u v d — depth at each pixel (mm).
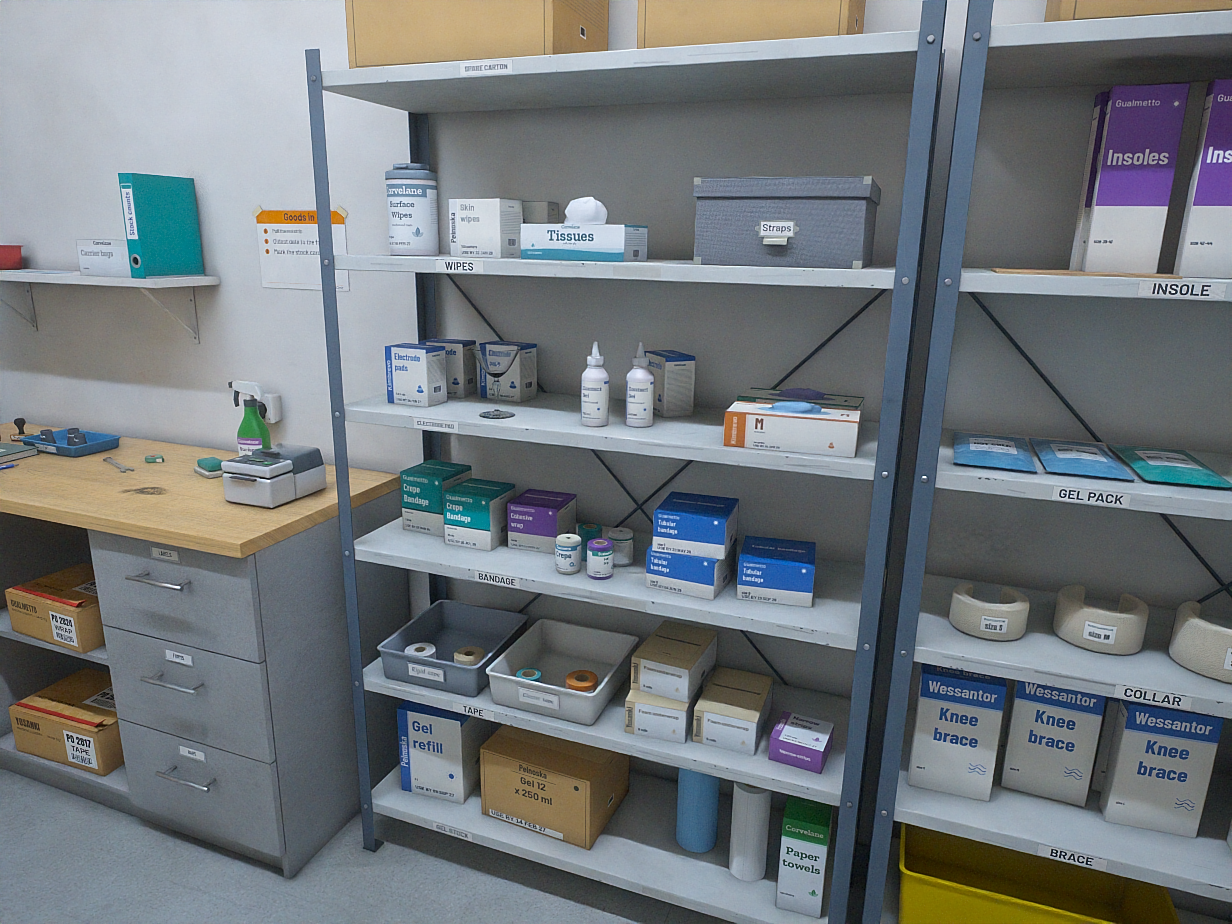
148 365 2545
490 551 1886
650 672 1776
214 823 2033
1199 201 1257
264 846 1984
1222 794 1611
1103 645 1450
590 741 1782
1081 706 1528
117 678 2037
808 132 1703
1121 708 1502
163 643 1941
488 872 2047
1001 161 1590
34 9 2375
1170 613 1625
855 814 1589
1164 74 1380
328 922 1888
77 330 2622
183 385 2511
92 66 2346
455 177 2017
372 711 2261
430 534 1987
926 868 1875
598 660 2075
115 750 2250
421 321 2102
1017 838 1488
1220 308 1518
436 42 1558
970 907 1576
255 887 1985
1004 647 1476
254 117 2188
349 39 1611
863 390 1786
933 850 1901
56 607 2111
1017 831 1501
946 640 1498
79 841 2123
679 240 1854
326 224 1709
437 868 2057
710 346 1886
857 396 1793
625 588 1699
